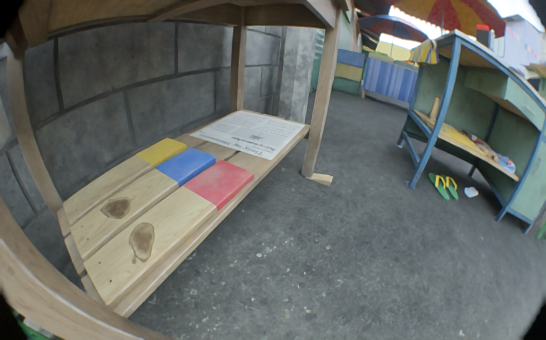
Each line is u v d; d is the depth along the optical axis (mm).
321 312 348
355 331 297
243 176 379
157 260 204
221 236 518
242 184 364
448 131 700
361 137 1285
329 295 387
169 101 565
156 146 450
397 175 893
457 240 502
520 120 401
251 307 352
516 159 460
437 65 860
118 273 165
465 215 626
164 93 533
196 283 382
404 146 1270
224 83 791
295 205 659
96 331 59
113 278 156
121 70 358
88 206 239
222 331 291
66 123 255
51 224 233
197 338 263
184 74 582
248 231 546
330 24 427
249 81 960
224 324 306
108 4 136
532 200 327
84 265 149
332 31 488
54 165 242
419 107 1074
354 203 689
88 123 320
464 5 1040
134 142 492
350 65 2805
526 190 362
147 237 226
